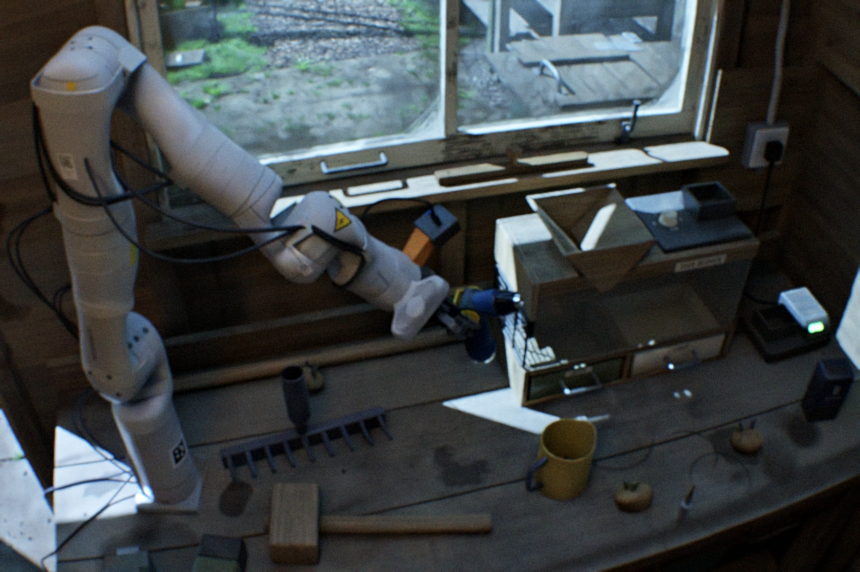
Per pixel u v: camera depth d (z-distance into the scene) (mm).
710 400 1406
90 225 847
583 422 1245
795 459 1293
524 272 1259
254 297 1505
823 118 1528
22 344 1415
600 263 1237
